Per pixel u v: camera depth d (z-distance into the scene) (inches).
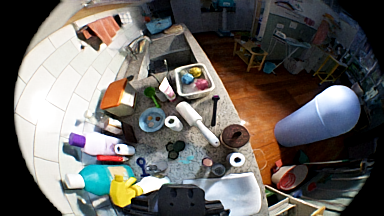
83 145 6.89
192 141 14.60
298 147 39.90
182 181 11.56
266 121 49.86
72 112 8.38
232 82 64.65
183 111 15.02
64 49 5.28
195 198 2.93
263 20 40.29
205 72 19.11
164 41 36.00
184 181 11.45
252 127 49.11
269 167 37.80
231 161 10.24
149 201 4.08
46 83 3.58
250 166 11.98
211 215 3.86
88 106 11.98
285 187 24.38
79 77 9.97
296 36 46.61
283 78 64.56
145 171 12.44
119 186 4.45
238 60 76.62
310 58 57.83
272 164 38.30
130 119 17.15
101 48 14.77
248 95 58.84
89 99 12.31
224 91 18.61
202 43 96.11
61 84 6.37
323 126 18.01
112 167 9.28
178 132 15.43
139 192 6.09
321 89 57.15
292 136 32.87
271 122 49.25
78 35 7.03
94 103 13.43
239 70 70.21
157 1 66.57
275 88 60.22
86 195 4.26
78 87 9.88
